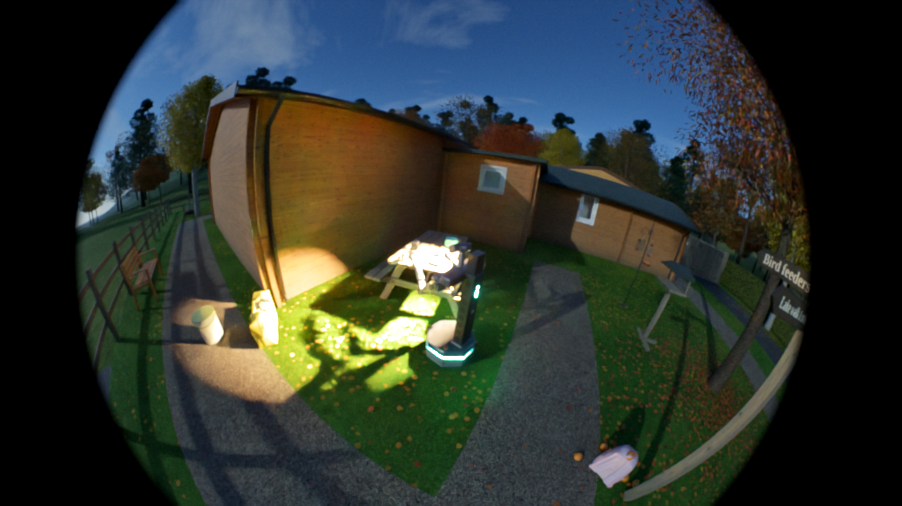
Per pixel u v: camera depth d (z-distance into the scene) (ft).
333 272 10.934
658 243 16.007
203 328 4.409
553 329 8.811
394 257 8.553
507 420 4.833
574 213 20.176
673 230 14.650
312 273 9.648
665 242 15.500
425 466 3.517
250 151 5.281
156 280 5.899
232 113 6.639
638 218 16.674
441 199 19.991
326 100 6.140
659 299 11.812
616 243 18.662
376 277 8.858
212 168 13.522
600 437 3.809
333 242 10.454
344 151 9.305
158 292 5.255
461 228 19.955
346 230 11.065
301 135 6.971
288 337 6.517
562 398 5.405
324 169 8.666
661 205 16.571
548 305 10.685
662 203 17.149
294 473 2.492
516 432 4.450
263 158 5.873
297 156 7.197
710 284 16.329
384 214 13.560
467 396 5.620
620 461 2.347
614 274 15.819
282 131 6.138
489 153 15.835
